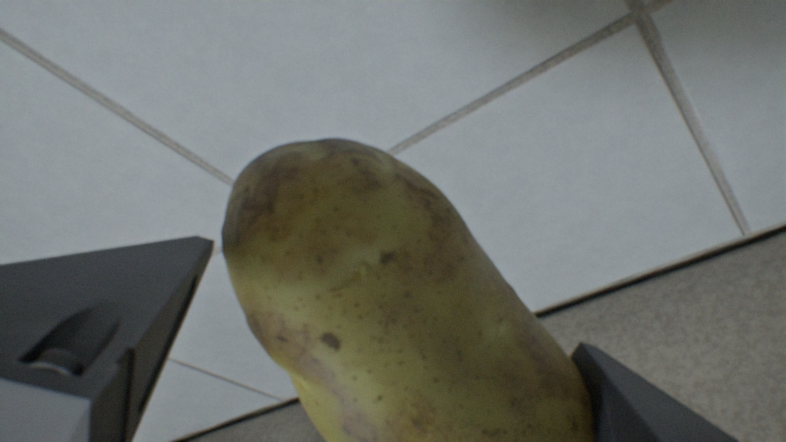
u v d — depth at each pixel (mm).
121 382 85
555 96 207
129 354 84
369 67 193
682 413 121
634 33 187
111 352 80
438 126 216
